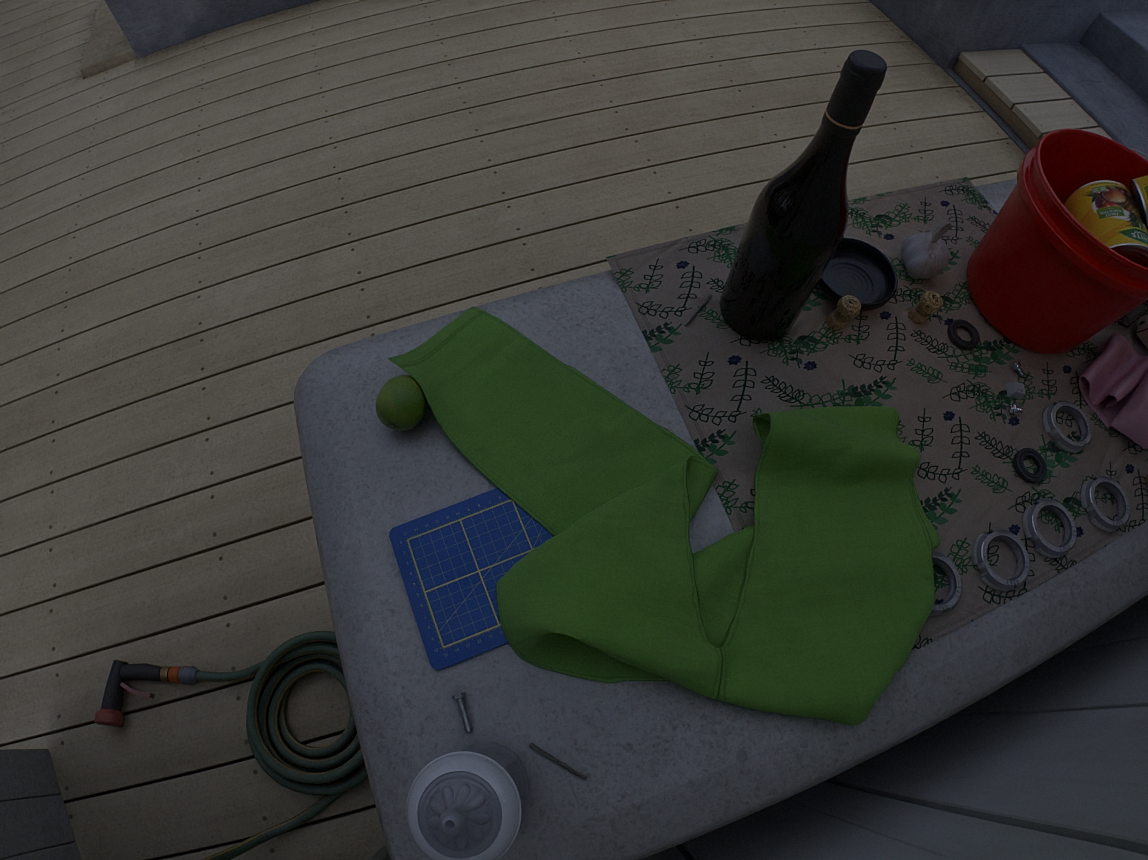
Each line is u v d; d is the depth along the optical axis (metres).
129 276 1.405
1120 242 0.453
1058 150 0.541
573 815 0.439
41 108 1.755
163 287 1.380
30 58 1.918
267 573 1.093
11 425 1.225
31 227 1.496
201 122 1.650
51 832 0.826
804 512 0.530
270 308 1.347
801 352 0.609
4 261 1.451
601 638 0.455
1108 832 0.287
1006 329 0.603
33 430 1.219
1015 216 0.537
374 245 1.419
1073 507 0.537
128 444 1.204
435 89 1.674
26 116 1.742
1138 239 0.447
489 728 0.466
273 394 1.251
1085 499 0.532
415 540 0.527
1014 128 1.639
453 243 1.418
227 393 1.253
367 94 1.672
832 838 0.493
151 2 1.702
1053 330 0.562
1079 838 0.308
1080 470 0.553
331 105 1.655
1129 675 0.509
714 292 0.640
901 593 0.486
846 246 0.647
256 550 1.111
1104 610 0.500
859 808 0.539
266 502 1.151
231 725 0.978
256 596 1.075
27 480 1.168
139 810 0.908
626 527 0.509
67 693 0.987
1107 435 0.570
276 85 1.711
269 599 1.081
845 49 1.793
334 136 1.594
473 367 0.600
